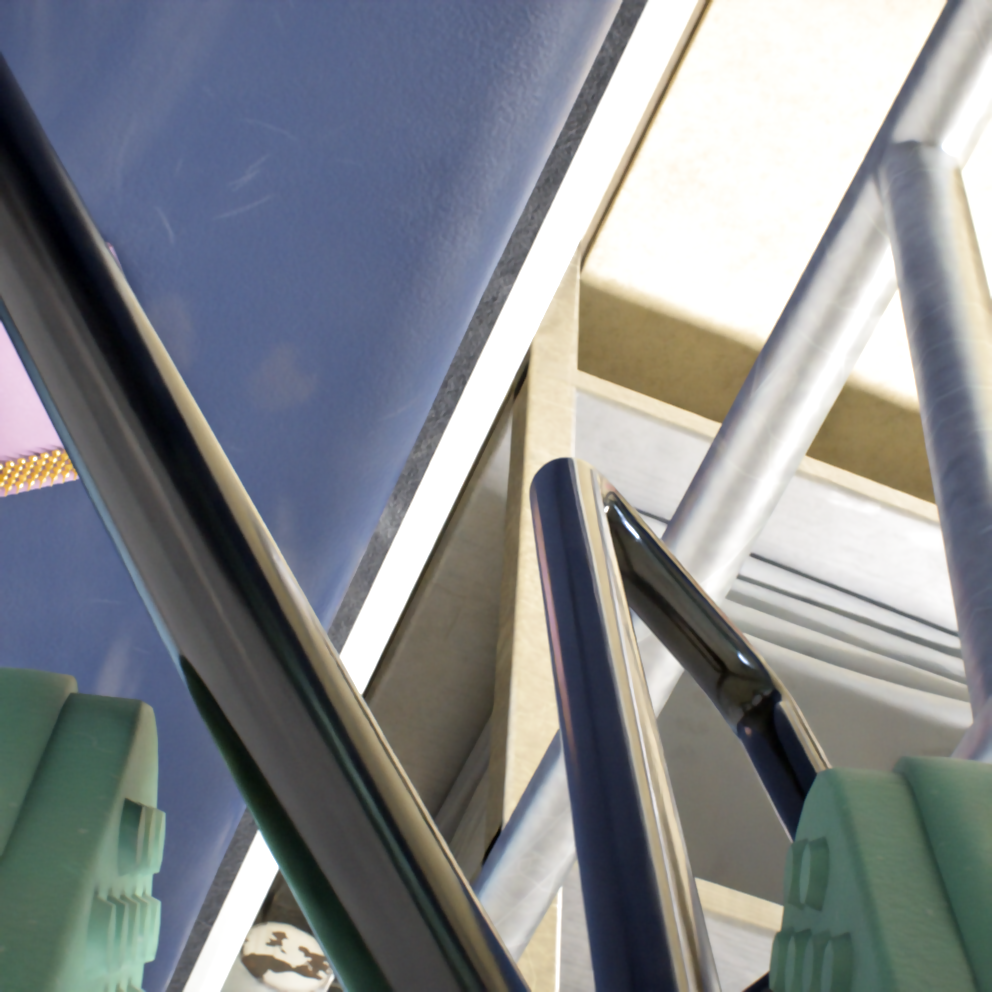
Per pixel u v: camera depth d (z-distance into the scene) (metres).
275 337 0.518
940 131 0.423
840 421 1.466
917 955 0.093
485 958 0.094
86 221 0.121
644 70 0.547
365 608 0.624
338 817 0.098
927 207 0.406
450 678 1.371
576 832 0.145
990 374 0.365
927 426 0.363
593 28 0.486
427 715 1.385
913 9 1.330
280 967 0.751
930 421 0.362
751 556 1.323
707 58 1.350
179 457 0.110
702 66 1.352
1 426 0.526
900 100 0.427
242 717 0.102
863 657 1.290
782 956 0.112
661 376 1.454
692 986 0.120
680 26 0.544
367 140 0.493
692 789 1.301
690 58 1.350
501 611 1.138
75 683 0.110
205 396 0.526
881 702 1.268
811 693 1.265
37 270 0.118
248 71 0.486
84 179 0.499
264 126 0.492
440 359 0.527
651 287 1.424
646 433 1.286
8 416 0.525
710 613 0.234
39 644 0.560
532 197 0.563
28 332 0.117
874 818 0.104
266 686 0.102
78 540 0.546
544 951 0.947
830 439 1.473
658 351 1.446
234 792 0.588
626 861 0.135
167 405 0.112
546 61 0.485
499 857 0.516
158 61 0.485
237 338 0.518
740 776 1.295
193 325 0.517
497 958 0.094
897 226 0.408
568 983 1.023
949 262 0.391
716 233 1.405
